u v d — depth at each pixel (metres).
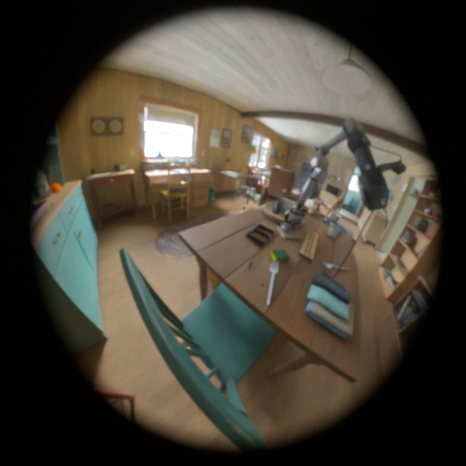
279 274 0.533
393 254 1.593
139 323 0.792
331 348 0.276
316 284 0.450
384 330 0.863
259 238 0.693
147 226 1.923
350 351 0.258
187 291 1.166
